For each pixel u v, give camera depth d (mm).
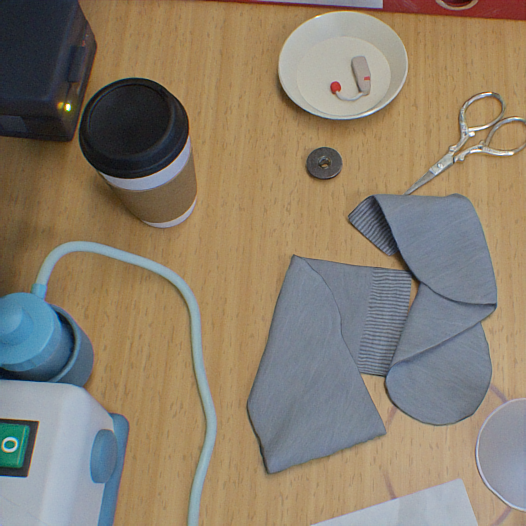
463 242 630
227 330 624
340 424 586
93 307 631
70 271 642
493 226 652
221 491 582
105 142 560
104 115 567
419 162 672
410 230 625
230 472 586
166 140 557
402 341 606
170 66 708
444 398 601
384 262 642
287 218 656
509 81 699
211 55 711
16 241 651
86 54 689
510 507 575
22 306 536
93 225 655
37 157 677
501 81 699
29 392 509
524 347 617
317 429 582
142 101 569
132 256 613
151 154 555
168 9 729
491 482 576
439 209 629
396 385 603
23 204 662
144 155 554
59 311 567
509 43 713
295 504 578
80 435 506
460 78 700
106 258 645
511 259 642
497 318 625
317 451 579
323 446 580
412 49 711
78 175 671
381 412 600
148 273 640
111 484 563
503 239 648
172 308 630
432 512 574
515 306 628
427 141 679
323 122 687
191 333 617
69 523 493
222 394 606
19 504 484
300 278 628
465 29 718
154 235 652
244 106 693
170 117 562
